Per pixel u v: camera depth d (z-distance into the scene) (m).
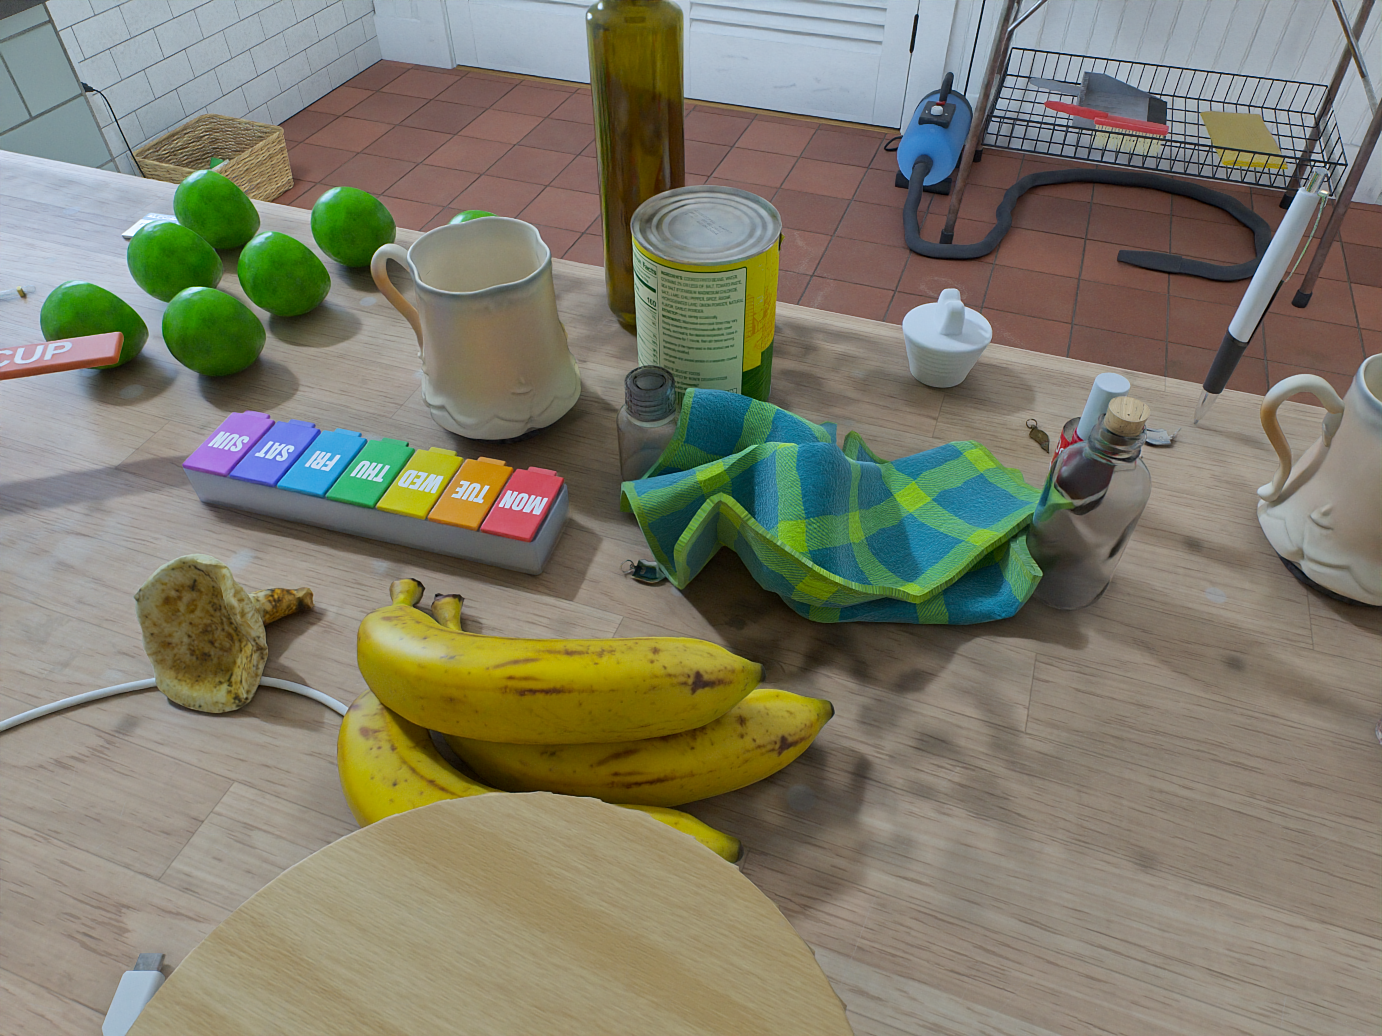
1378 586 0.410
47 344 0.479
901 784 0.370
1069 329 2.176
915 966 0.323
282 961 0.158
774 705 0.358
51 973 0.322
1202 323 2.192
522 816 0.176
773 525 0.420
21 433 0.518
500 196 2.626
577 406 0.533
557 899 0.166
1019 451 0.506
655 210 0.485
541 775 0.339
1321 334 2.160
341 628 0.424
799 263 2.379
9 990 0.318
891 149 2.811
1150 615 0.428
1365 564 0.409
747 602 0.434
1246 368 2.072
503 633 0.422
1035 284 2.308
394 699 0.335
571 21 3.023
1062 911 0.336
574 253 2.414
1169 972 0.321
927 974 0.321
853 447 0.470
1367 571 0.409
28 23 0.986
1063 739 0.384
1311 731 0.386
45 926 0.333
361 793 0.330
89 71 2.333
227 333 0.522
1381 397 0.425
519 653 0.325
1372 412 0.386
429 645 0.334
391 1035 0.151
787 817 0.361
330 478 0.455
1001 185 2.664
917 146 2.511
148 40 2.463
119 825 0.359
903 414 0.527
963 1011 0.313
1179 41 2.498
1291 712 0.393
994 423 0.522
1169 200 2.601
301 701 0.397
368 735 0.346
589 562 0.451
